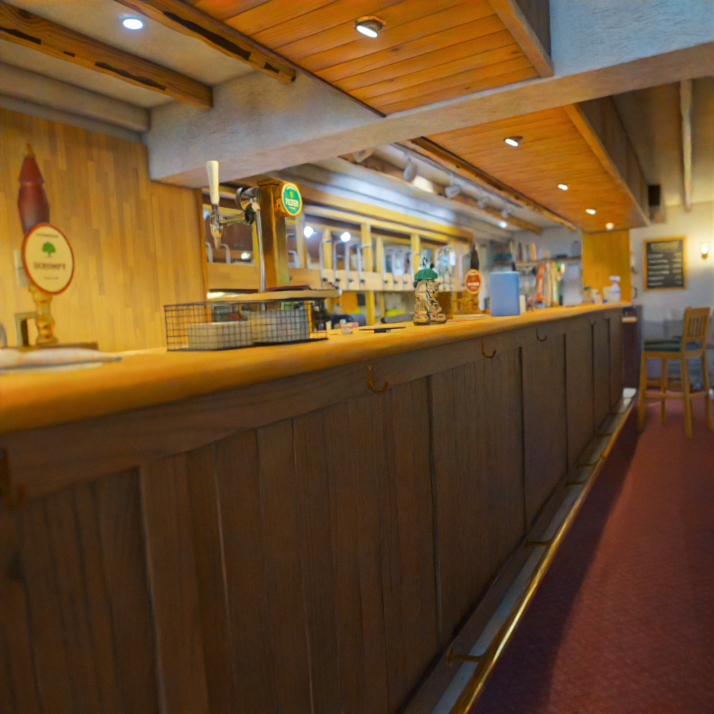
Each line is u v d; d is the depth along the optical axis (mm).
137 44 2058
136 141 2723
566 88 1850
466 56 1602
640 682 1670
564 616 2056
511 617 1677
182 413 817
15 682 626
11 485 609
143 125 2684
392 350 1214
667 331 7240
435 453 1626
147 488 769
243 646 951
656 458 3984
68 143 2386
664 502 3128
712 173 5278
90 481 710
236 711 936
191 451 855
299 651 1087
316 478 1138
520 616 1702
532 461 2662
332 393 1157
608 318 4652
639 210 4621
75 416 595
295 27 1388
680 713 1530
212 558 891
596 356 4444
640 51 1626
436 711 1603
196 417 840
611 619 2016
